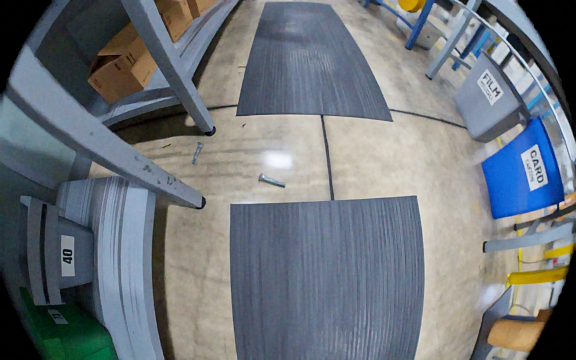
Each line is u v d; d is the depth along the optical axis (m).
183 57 0.422
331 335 0.361
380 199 0.474
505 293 0.280
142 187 0.287
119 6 0.336
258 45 0.716
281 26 0.795
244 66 0.656
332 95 0.595
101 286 0.216
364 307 0.383
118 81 0.318
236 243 0.444
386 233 0.443
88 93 0.433
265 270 0.421
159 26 0.185
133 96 0.380
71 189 0.289
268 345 0.354
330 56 0.682
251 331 0.369
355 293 0.397
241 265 0.426
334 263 0.424
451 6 0.354
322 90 0.601
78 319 0.128
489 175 0.460
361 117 0.564
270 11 0.904
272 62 0.663
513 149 0.287
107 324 0.184
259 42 0.727
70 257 0.159
